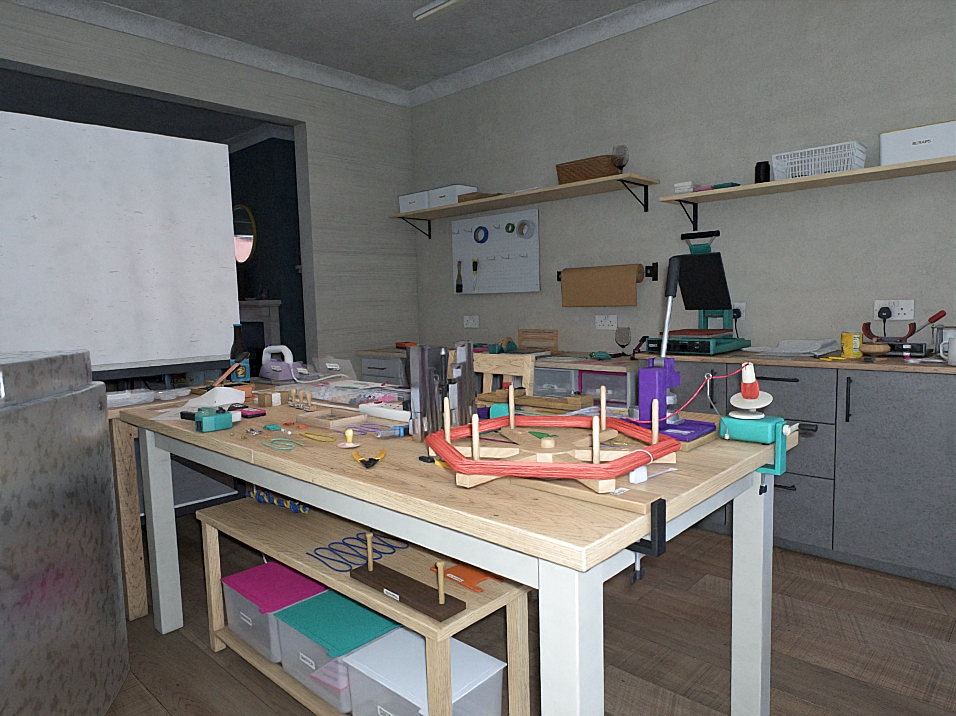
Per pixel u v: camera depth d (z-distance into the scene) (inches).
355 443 57.03
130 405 84.52
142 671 73.77
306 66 156.71
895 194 105.22
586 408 69.49
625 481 43.74
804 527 99.03
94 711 61.43
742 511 57.91
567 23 138.33
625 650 75.26
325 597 71.14
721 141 123.97
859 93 107.43
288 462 52.27
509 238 161.79
